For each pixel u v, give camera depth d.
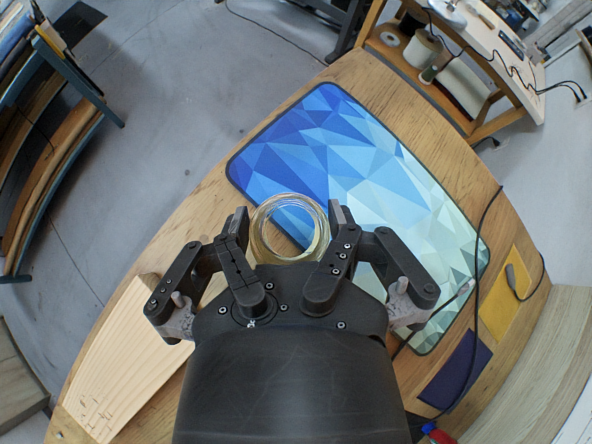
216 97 1.192
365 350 0.059
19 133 0.633
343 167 0.262
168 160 1.131
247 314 0.091
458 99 0.946
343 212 0.168
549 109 0.570
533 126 0.661
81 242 1.024
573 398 0.102
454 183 0.281
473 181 0.285
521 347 0.271
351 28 1.046
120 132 1.115
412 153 0.274
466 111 0.968
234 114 1.191
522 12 0.940
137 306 0.192
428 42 0.823
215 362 0.054
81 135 0.892
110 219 1.063
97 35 1.163
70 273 0.992
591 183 0.277
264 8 1.307
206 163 1.149
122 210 1.076
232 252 0.121
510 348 0.268
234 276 0.106
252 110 1.203
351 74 0.282
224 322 0.091
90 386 0.168
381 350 0.064
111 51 1.160
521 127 0.760
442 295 0.259
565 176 0.391
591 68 0.275
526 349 0.265
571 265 0.272
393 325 0.096
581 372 0.118
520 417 0.172
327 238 0.179
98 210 1.058
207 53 1.220
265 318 0.093
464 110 0.967
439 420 0.243
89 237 1.035
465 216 0.274
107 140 1.101
